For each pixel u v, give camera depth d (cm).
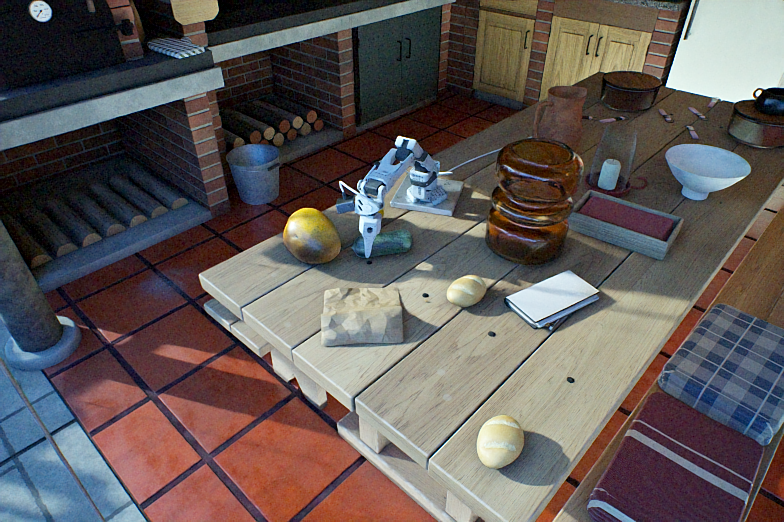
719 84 301.0
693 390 127.0
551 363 99.9
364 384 96.1
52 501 158.0
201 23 256.4
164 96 222.3
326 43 333.1
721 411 123.7
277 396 188.7
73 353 205.5
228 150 319.0
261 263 125.0
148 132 290.8
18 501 158.1
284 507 156.3
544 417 90.2
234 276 121.2
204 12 249.3
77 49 201.9
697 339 138.4
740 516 100.5
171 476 164.3
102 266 248.3
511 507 77.7
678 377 129.1
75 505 157.0
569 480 163.1
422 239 132.7
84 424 179.6
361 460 168.8
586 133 183.6
